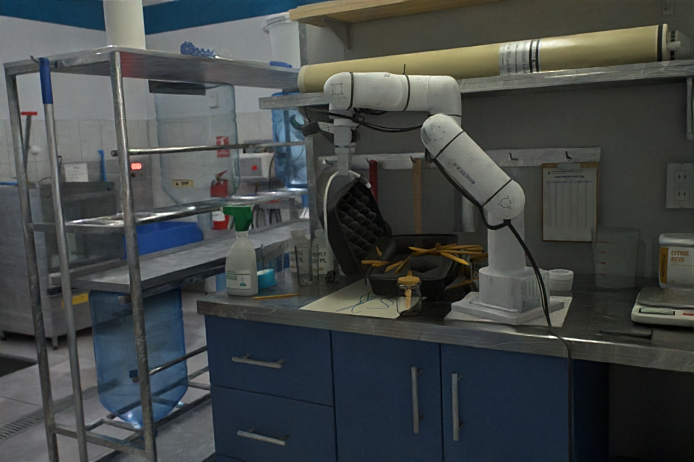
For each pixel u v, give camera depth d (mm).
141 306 1674
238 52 4996
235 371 1708
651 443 1781
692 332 1256
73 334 1742
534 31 1782
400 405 1479
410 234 1877
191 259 2159
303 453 1635
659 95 1655
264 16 4837
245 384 1697
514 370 1336
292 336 1601
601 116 1728
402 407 1477
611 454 1837
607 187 1745
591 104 1736
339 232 1609
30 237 1851
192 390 3329
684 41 1612
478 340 1344
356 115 1434
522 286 1370
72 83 4898
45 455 2692
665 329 1282
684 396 1724
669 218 1683
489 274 1422
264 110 4954
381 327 1452
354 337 1514
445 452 1440
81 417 1770
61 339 4347
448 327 1373
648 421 1777
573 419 1309
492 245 1431
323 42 2103
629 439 1808
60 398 3306
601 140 1737
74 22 4902
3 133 4422
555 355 1271
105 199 4539
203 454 2069
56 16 4765
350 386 1538
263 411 1680
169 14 5276
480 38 1856
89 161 5027
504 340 1317
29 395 3368
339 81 1401
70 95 4884
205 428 2258
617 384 1803
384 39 1999
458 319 1411
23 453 2719
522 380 1331
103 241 4608
